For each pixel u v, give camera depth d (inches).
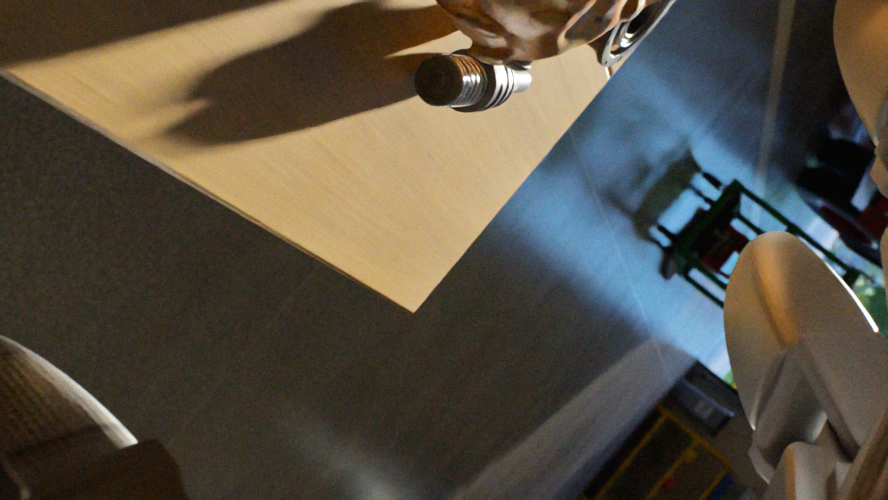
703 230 278.31
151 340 112.26
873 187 384.92
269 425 154.73
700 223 275.31
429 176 12.87
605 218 230.76
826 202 430.95
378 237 12.86
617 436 544.44
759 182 366.05
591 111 176.32
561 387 323.66
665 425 604.39
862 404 8.75
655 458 607.50
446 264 15.41
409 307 15.37
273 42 8.63
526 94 13.58
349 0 9.09
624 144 204.54
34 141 79.55
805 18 256.34
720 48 213.72
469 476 300.95
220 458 148.31
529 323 238.50
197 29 7.80
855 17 8.43
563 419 367.75
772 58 256.54
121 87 7.57
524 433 325.36
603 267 260.59
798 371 9.16
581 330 290.34
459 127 12.62
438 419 230.52
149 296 106.30
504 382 257.63
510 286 206.73
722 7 196.29
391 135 11.37
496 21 8.77
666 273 329.66
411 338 179.87
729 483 595.57
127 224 95.53
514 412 291.62
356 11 9.29
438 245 14.65
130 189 92.54
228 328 124.40
